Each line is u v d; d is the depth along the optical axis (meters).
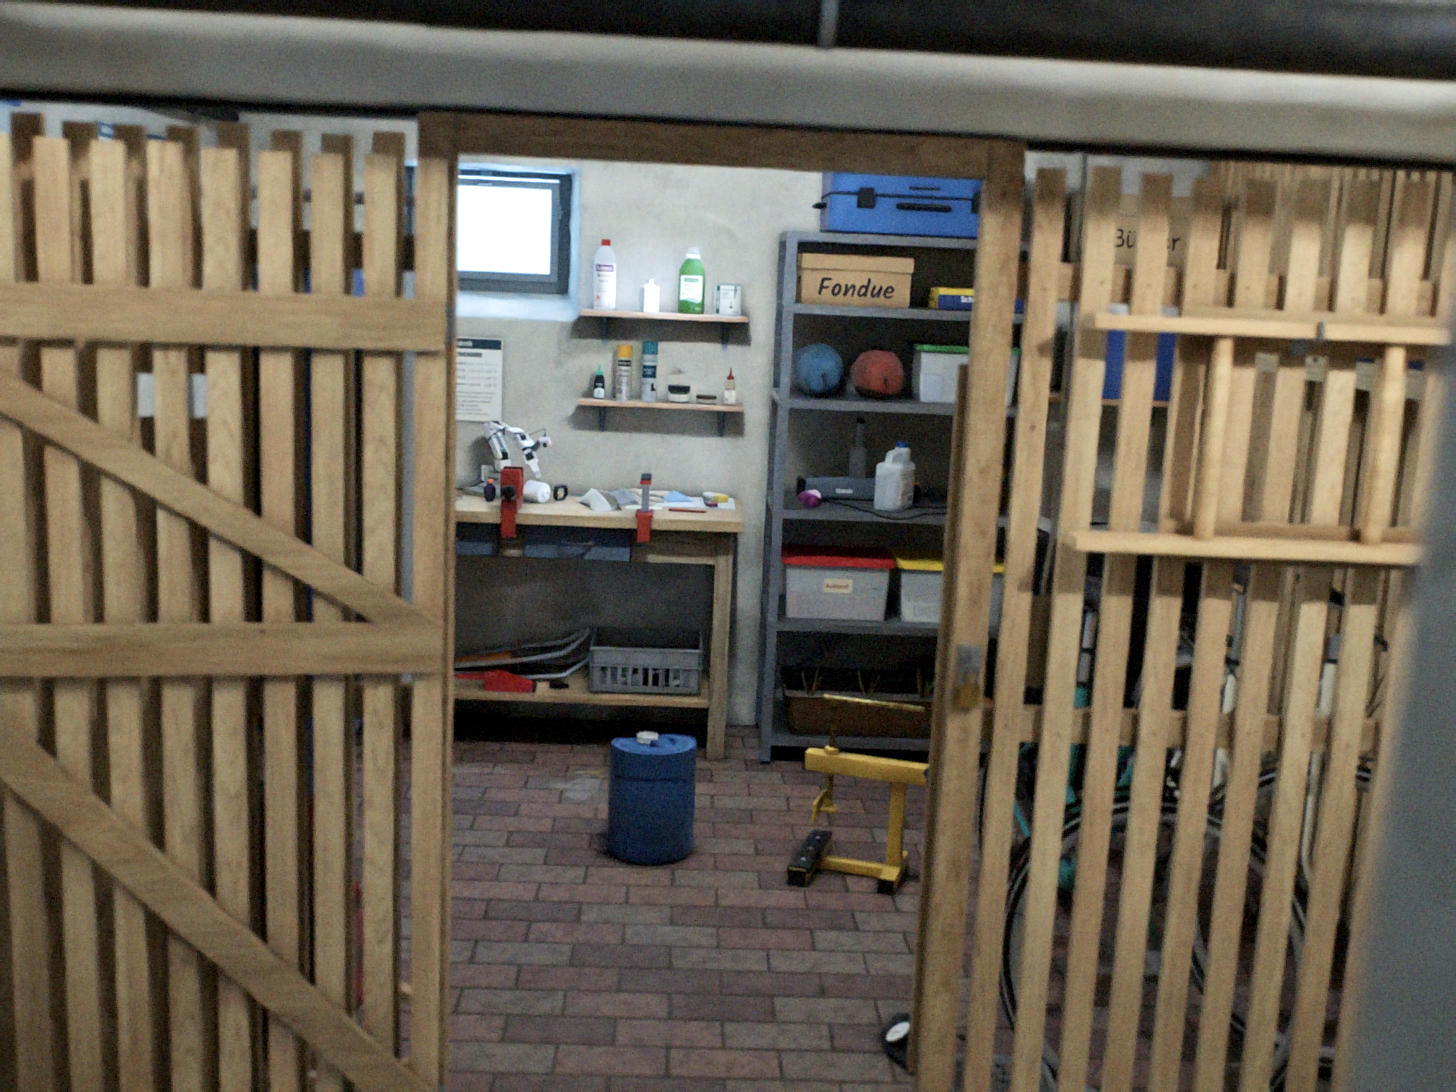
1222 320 2.341
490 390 5.438
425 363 2.353
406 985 3.059
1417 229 2.410
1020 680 2.531
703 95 2.343
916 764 4.249
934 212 4.944
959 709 2.537
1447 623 0.524
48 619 2.461
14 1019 2.590
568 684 5.333
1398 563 2.492
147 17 2.259
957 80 2.331
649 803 4.290
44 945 2.415
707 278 5.396
